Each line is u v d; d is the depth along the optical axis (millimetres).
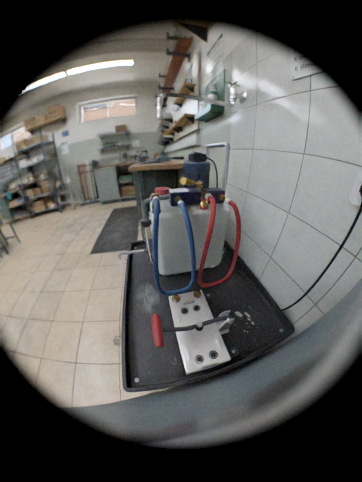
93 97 1908
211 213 381
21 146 1543
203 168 510
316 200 280
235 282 571
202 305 412
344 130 149
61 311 756
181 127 1342
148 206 1971
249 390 61
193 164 501
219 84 541
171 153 2335
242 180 606
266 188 468
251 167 525
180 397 129
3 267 970
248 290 529
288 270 404
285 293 414
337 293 222
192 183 424
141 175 1754
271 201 456
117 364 543
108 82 1720
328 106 157
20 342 438
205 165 507
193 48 643
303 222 334
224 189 492
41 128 1813
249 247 628
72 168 2624
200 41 514
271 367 103
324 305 256
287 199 382
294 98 233
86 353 555
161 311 458
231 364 273
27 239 1578
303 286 339
